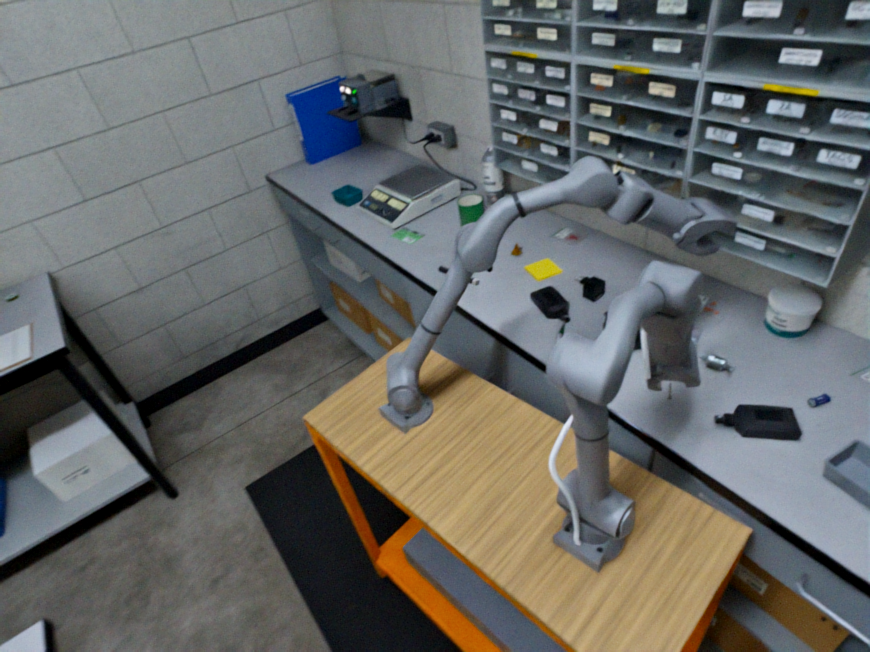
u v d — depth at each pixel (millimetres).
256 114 2242
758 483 898
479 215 1645
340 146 2389
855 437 934
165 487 2127
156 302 2365
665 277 709
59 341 1653
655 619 811
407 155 2256
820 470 898
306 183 2206
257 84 2190
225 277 2498
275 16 2113
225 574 1891
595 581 869
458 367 1304
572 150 1316
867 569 773
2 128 1799
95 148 1972
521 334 1284
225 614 1780
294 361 2731
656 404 1059
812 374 1051
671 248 1397
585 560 884
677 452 969
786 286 1133
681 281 700
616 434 1112
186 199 2238
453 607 1530
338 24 2230
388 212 1799
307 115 2239
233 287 2545
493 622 1386
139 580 1928
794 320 1093
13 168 1864
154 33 1916
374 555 1669
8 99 1775
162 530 2076
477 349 1465
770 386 1046
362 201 1904
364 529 1575
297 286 2746
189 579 1899
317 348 2780
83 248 2101
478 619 1403
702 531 901
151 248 2248
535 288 1412
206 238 2362
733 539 883
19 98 1789
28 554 2093
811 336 1127
